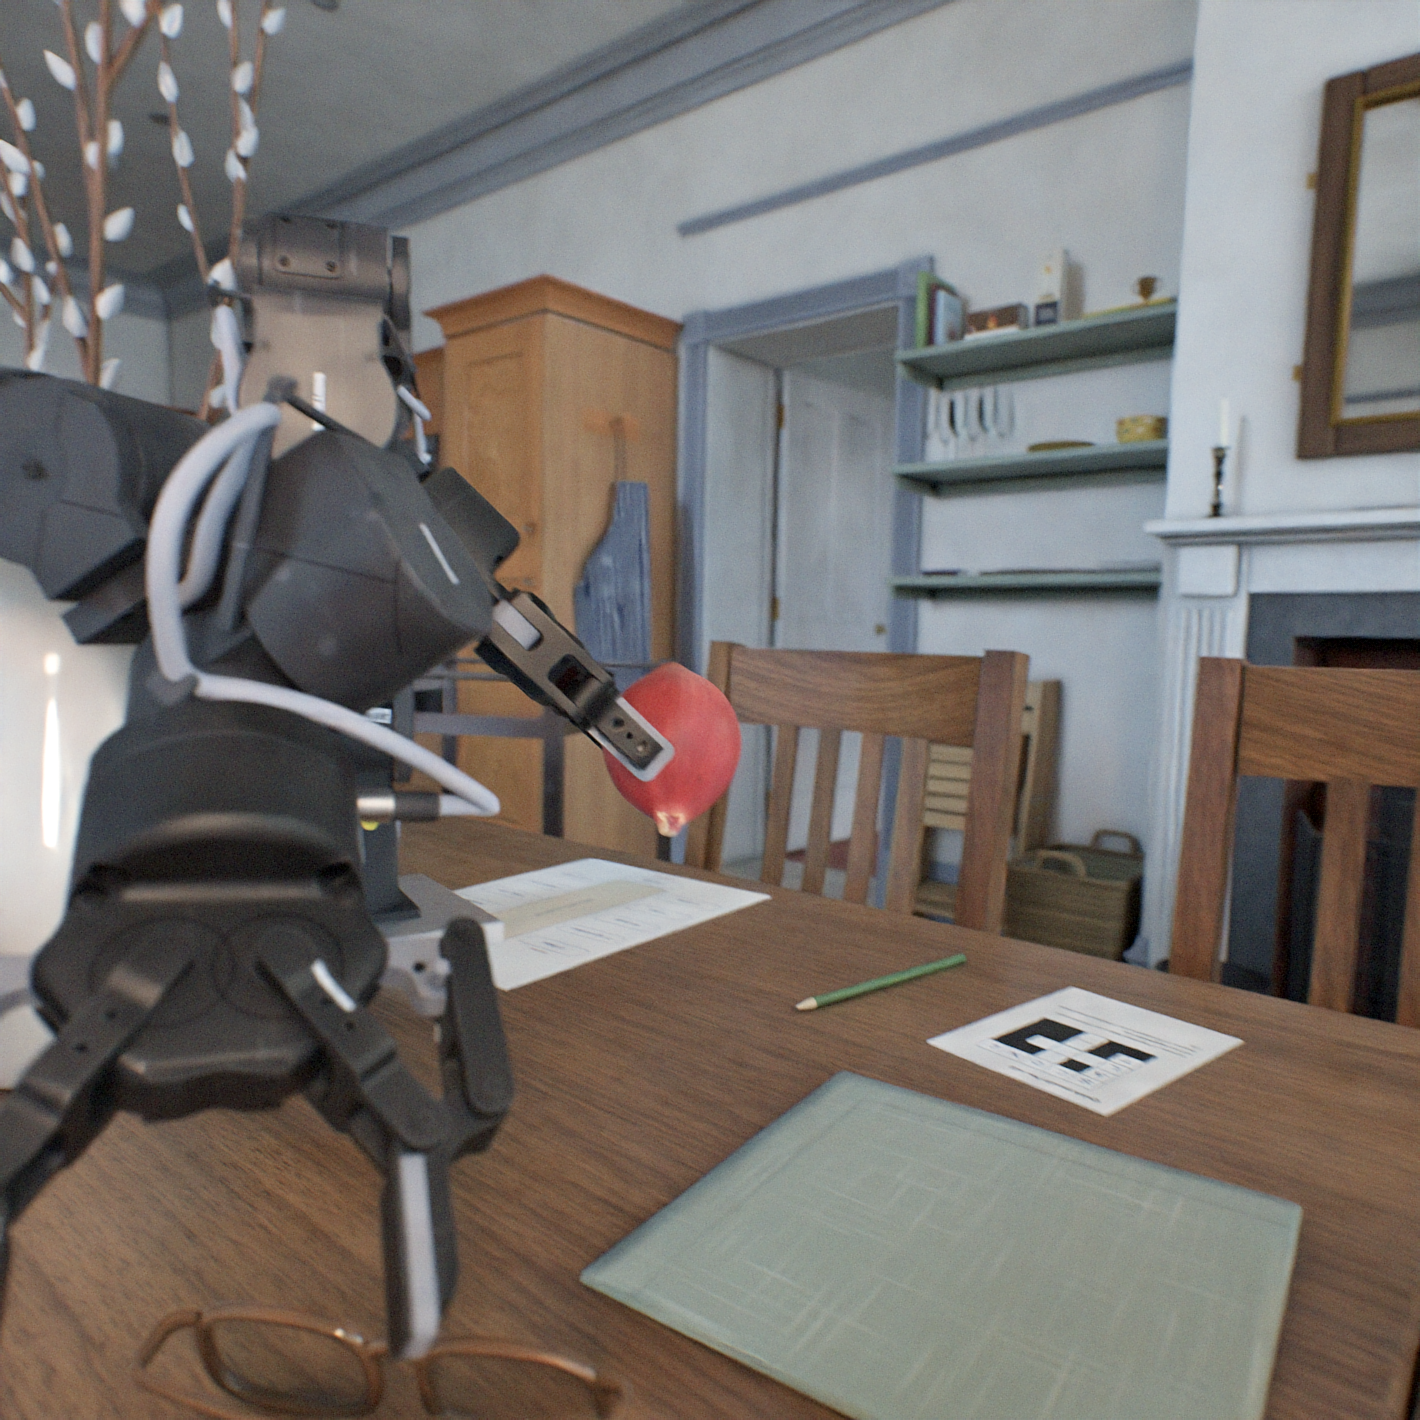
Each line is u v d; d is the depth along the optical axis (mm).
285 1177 420
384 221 5318
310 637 304
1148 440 2669
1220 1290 354
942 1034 584
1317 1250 387
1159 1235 385
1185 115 2854
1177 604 2513
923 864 3403
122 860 260
